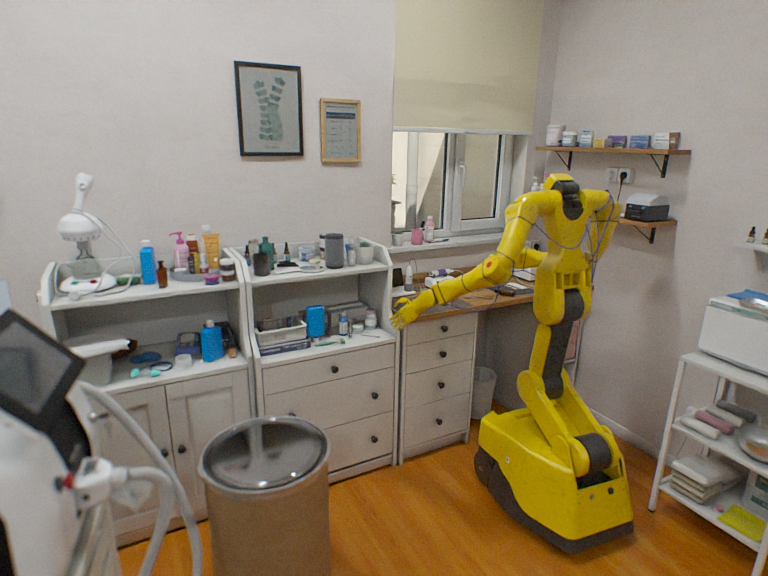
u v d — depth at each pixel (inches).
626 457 105.56
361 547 81.02
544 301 82.51
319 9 87.40
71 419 44.79
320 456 63.57
